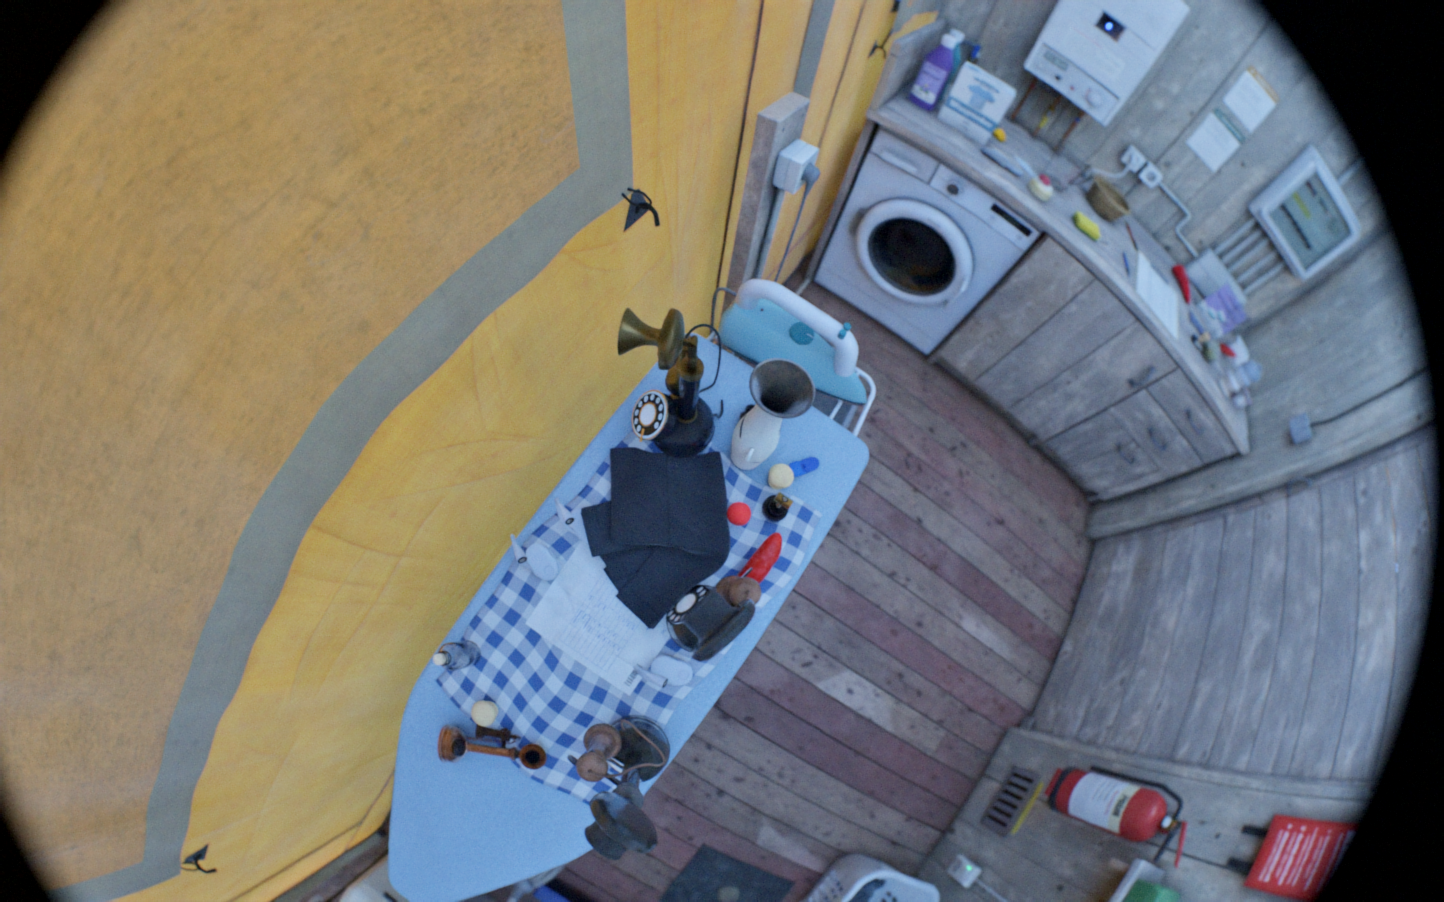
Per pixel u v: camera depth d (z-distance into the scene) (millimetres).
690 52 408
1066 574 1554
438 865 510
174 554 215
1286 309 602
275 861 546
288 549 355
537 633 619
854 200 1344
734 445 622
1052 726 1239
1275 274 581
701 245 859
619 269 656
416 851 513
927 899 1015
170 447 187
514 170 335
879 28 735
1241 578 706
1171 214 849
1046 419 1481
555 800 557
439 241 321
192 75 71
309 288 242
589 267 588
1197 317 887
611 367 873
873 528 1577
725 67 479
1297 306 537
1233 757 456
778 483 653
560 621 624
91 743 129
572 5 230
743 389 725
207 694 287
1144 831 512
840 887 1193
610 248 598
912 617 1500
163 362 157
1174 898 316
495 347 526
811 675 1442
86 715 129
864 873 1074
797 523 672
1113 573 1369
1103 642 1235
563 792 561
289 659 436
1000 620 1502
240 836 408
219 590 273
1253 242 601
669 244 750
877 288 1633
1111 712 1008
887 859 1259
